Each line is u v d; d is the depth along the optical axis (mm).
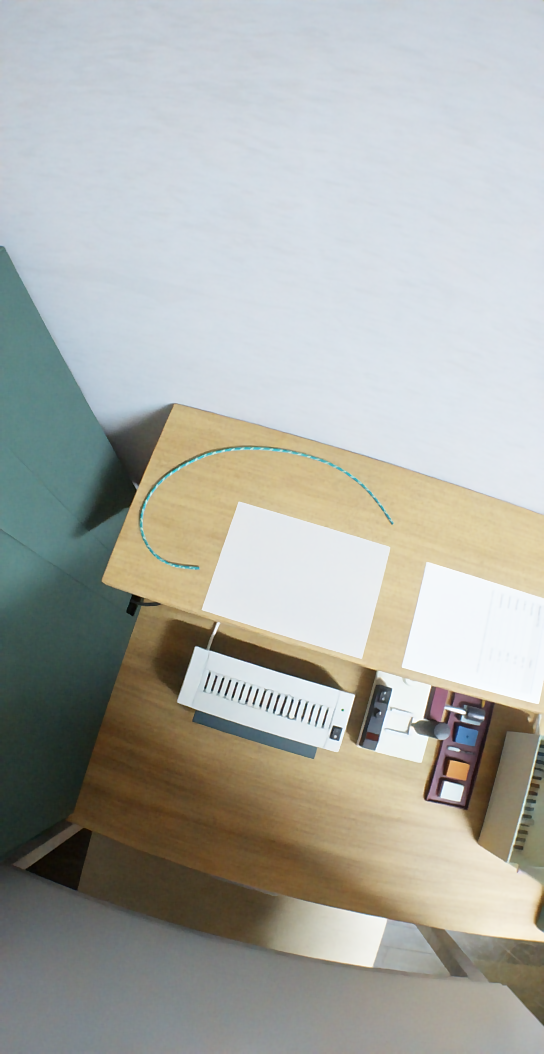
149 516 495
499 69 153
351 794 842
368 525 496
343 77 179
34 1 159
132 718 873
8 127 237
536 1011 1286
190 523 493
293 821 828
